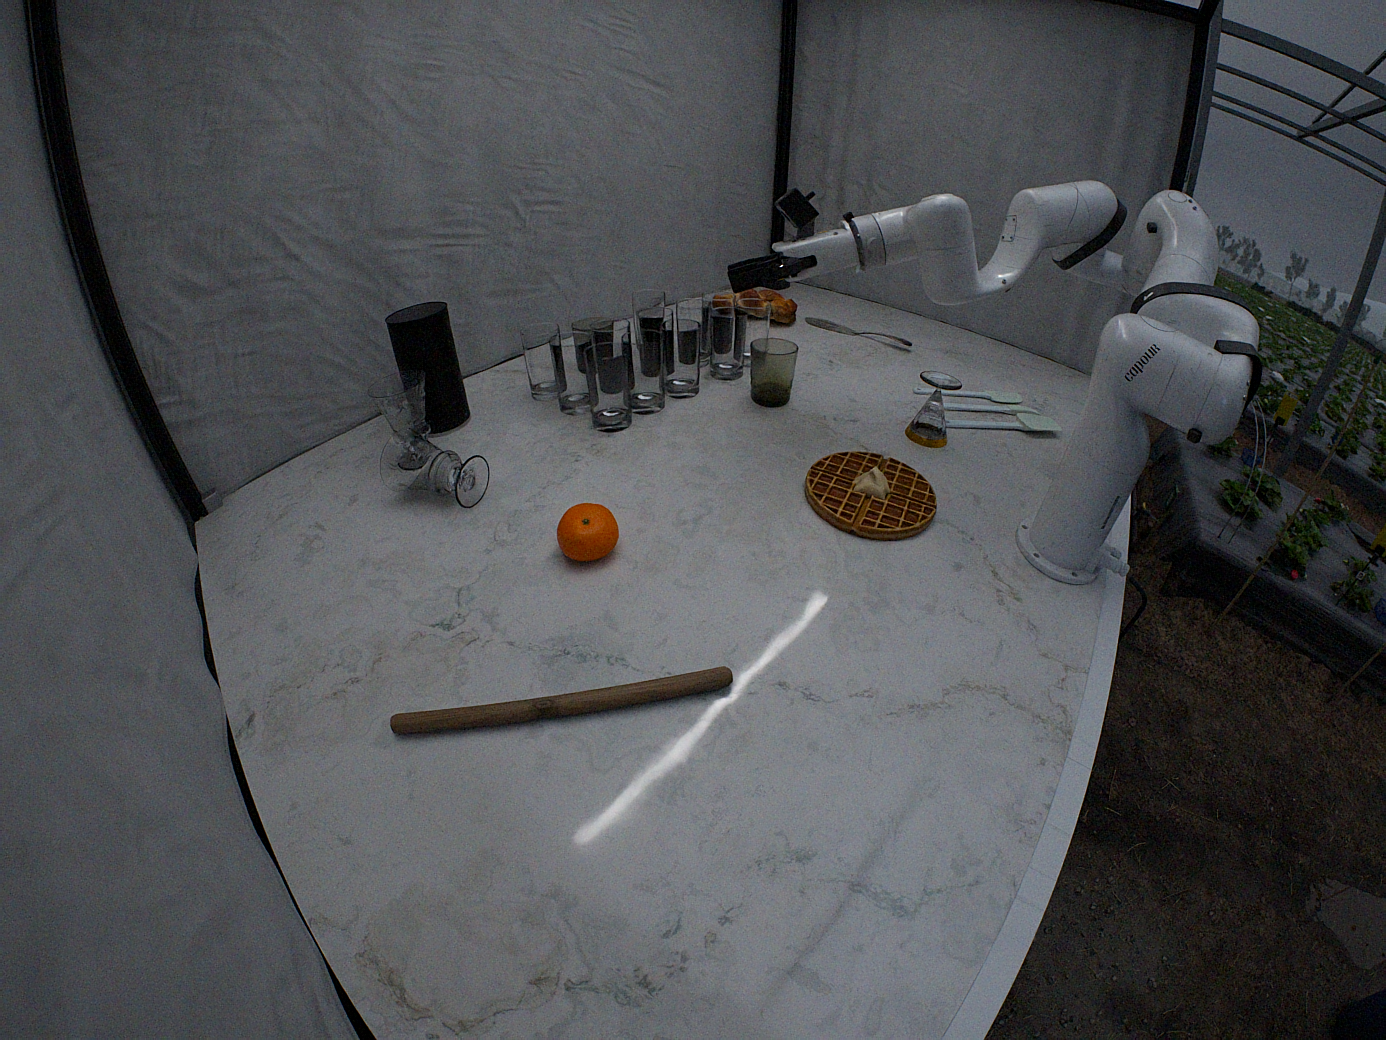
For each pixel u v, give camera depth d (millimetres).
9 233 142
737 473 698
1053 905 870
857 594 530
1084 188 496
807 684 444
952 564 566
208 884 166
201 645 408
